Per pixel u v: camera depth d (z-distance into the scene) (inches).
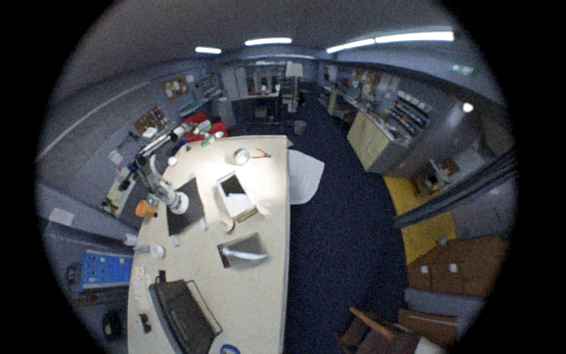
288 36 44.01
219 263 16.39
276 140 36.48
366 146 62.20
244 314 10.41
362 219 50.09
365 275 32.12
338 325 18.44
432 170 45.67
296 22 22.01
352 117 90.57
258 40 51.84
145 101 31.35
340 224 50.00
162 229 18.58
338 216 52.56
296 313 25.92
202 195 25.03
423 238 31.83
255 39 48.47
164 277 11.10
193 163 31.85
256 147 34.59
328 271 37.18
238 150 27.15
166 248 15.99
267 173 28.62
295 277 36.99
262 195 25.13
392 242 38.53
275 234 20.29
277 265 16.80
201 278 13.84
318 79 187.28
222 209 23.10
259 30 32.01
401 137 35.66
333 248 43.42
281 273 15.87
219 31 23.17
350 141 83.25
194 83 74.66
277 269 16.34
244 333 7.55
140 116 32.68
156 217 19.97
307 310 26.45
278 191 25.65
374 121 50.21
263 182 27.09
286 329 20.57
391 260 32.51
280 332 8.18
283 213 22.72
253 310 11.13
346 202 56.80
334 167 71.63
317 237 47.32
